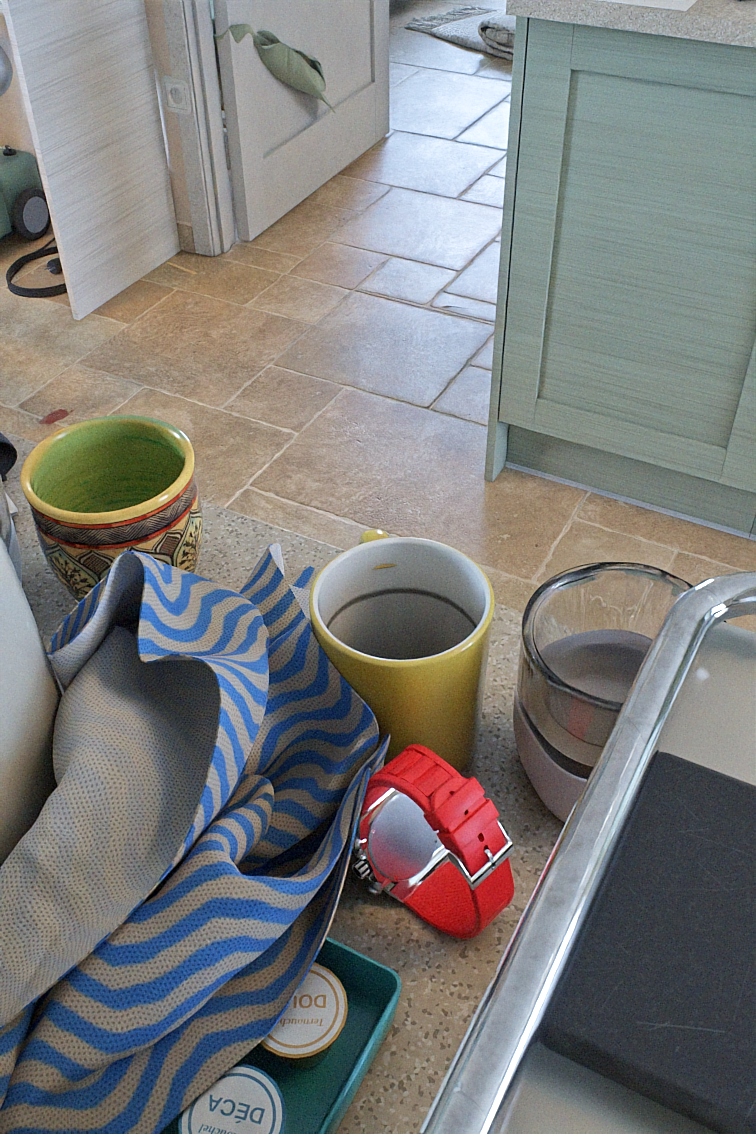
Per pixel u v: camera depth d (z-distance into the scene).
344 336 2.593
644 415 1.900
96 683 0.448
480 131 3.578
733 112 1.525
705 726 0.246
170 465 0.598
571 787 0.463
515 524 2.060
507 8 1.540
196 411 2.361
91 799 0.402
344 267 2.861
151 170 2.733
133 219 2.730
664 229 1.677
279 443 2.268
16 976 0.385
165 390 2.427
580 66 1.580
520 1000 0.184
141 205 2.741
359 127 3.355
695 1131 0.181
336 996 0.399
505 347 1.944
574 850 0.205
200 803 0.387
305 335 2.599
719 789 0.222
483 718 0.538
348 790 0.440
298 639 0.467
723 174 1.583
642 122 1.594
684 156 1.594
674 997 0.189
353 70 3.242
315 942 0.410
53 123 2.389
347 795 0.437
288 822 0.463
